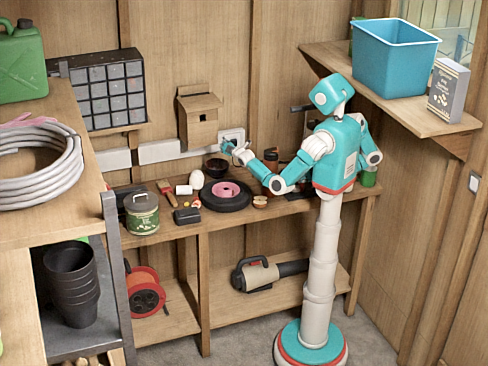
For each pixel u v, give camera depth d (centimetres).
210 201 267.9
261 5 263.3
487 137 218.5
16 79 173.4
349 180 245.2
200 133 270.6
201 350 307.9
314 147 224.8
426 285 271.9
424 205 266.7
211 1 257.6
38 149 153.0
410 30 236.5
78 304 142.5
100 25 244.7
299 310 341.8
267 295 320.6
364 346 318.1
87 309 146.0
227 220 263.5
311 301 279.2
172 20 255.7
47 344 144.9
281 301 316.8
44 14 233.0
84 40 245.6
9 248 121.0
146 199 250.2
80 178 141.2
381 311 321.8
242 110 294.3
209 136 273.3
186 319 304.0
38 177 126.5
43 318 152.6
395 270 300.7
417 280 282.8
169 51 263.1
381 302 320.1
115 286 137.2
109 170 279.6
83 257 148.0
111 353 194.0
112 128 250.3
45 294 160.5
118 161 278.9
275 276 319.7
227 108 290.5
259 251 350.6
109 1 240.6
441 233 254.9
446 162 245.7
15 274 108.2
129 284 292.6
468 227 233.5
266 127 305.2
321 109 228.4
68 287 138.9
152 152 283.4
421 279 272.6
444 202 246.0
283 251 358.1
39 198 129.1
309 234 358.7
